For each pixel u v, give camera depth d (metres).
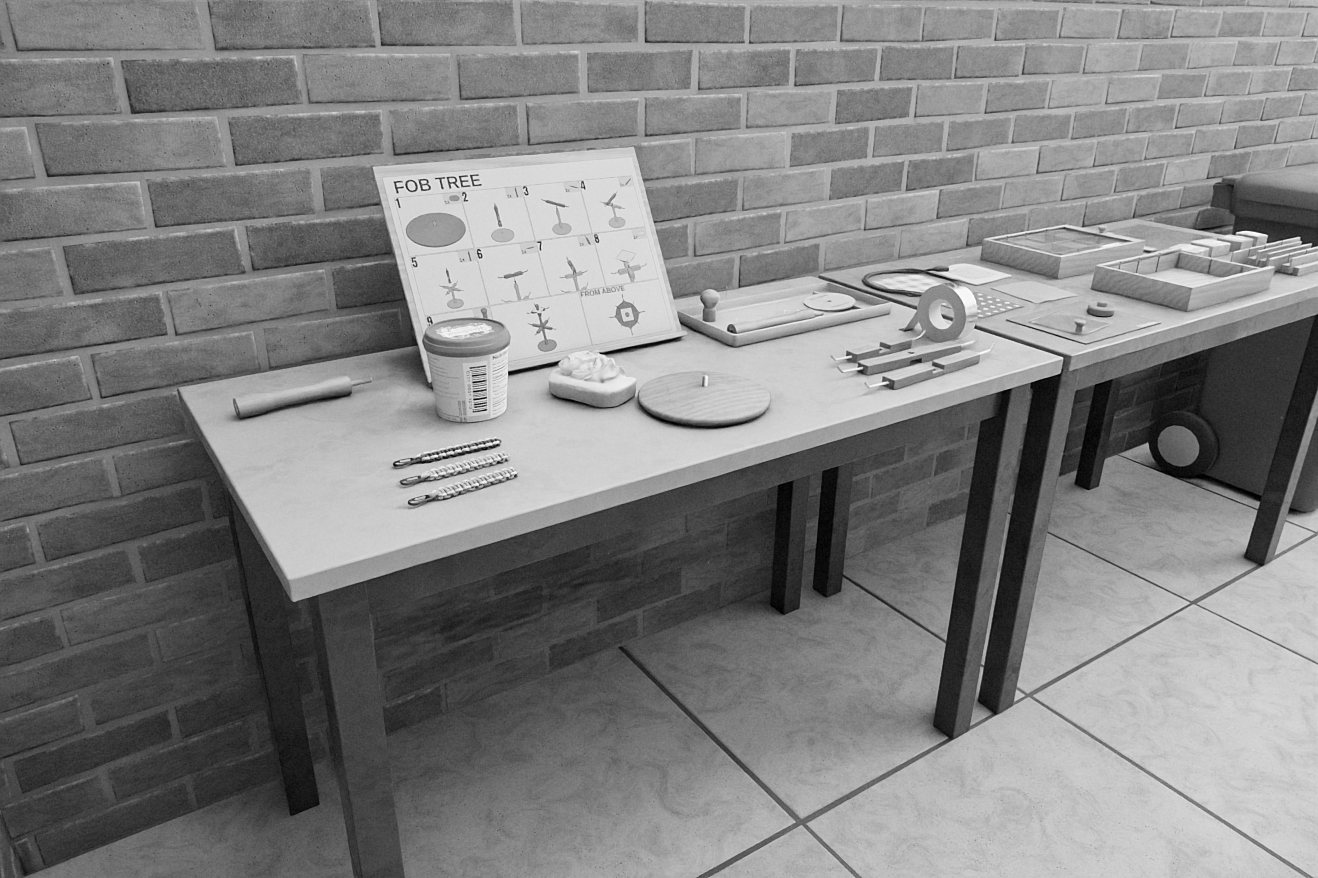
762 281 1.953
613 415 1.300
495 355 1.248
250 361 1.442
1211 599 2.285
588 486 1.107
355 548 0.976
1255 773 1.763
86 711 1.487
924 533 2.556
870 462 2.347
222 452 1.179
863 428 1.322
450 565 1.075
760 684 1.978
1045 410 1.649
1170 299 1.800
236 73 1.301
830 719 1.883
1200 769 1.771
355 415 1.290
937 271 2.009
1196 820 1.659
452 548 1.015
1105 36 2.290
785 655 2.067
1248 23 2.609
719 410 1.275
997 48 2.100
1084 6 2.216
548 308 1.486
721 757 1.785
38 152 1.212
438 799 1.683
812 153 1.912
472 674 1.884
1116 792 1.715
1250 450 2.718
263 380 1.405
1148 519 2.641
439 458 1.164
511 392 1.373
